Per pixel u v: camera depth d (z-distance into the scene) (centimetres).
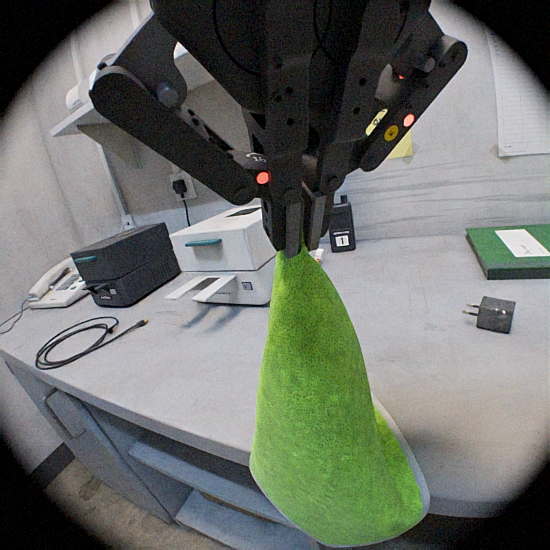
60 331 57.4
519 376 24.3
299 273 14.4
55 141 101.4
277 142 8.5
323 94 8.4
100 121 74.2
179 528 80.9
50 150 105.0
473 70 46.7
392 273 50.3
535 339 27.8
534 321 30.3
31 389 70.9
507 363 26.1
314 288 14.6
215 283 45.3
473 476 17.7
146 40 6.1
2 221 92.2
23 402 96.1
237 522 72.0
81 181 104.7
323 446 15.5
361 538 18.3
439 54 8.7
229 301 50.7
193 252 49.2
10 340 58.5
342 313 16.3
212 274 49.5
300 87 7.4
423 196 60.9
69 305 72.3
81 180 104.4
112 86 6.0
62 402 58.4
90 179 101.9
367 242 68.4
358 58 7.3
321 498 17.2
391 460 20.3
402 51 8.9
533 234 47.7
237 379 33.2
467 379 25.8
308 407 15.3
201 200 85.4
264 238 47.0
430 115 53.5
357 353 17.1
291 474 17.7
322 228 14.2
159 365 39.0
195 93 71.0
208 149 8.3
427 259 52.5
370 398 17.5
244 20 6.1
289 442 16.6
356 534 17.9
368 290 46.4
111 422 61.3
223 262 47.1
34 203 103.2
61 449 107.4
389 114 10.1
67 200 113.9
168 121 7.2
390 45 7.0
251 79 7.3
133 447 65.2
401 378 28.1
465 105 50.1
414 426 22.8
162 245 70.3
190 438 28.1
